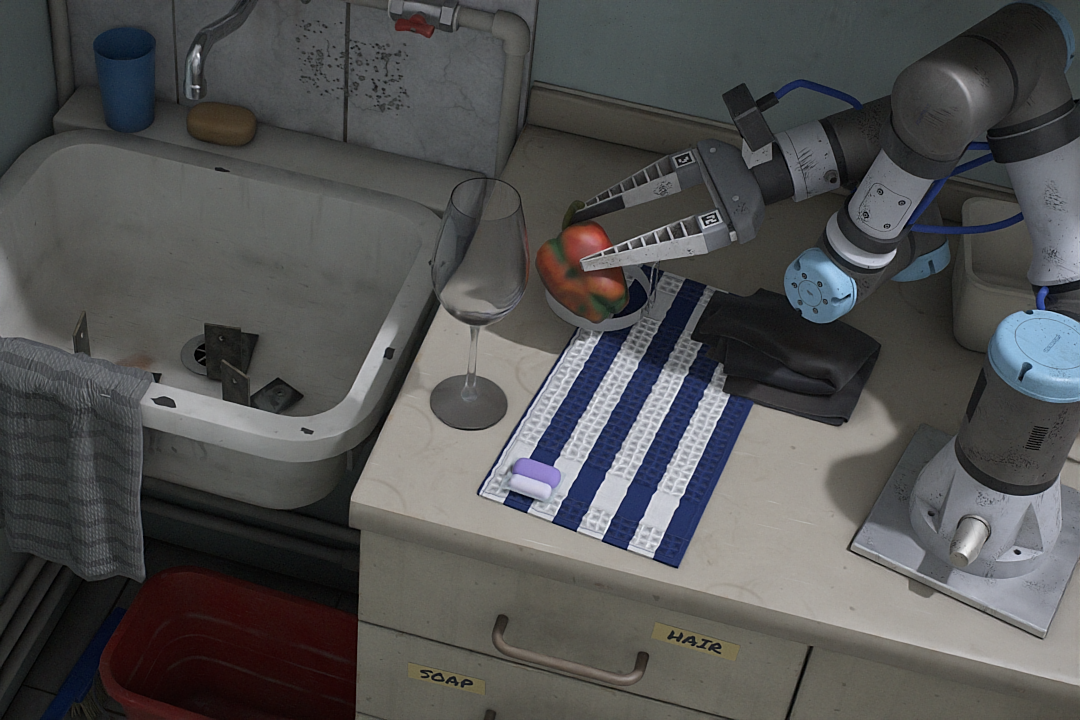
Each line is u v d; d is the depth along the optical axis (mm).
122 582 2432
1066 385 1271
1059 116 1330
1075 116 1337
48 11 1895
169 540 2492
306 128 1921
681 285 1649
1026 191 1361
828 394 1545
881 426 1530
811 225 1745
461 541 1403
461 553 1414
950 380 1585
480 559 1413
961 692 1396
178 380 1849
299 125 1921
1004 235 1669
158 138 1891
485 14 1746
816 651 1408
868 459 1497
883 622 1359
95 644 2271
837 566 1400
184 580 2164
